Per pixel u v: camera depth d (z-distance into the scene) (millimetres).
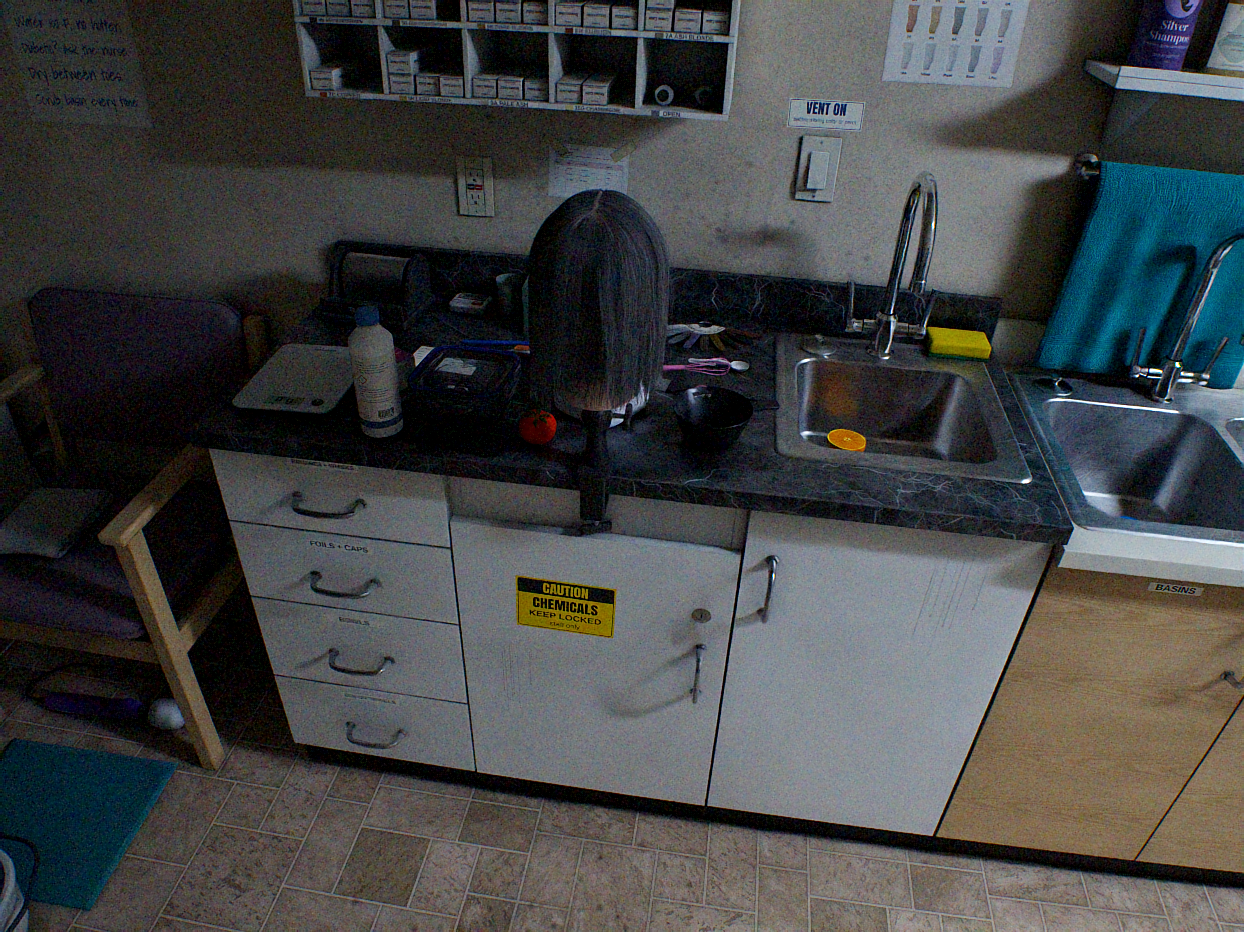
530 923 1607
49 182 1784
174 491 1589
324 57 1463
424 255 1737
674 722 1584
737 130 1535
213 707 1995
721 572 1367
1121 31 1355
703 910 1639
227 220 1777
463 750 1726
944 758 1536
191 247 1824
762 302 1689
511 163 1627
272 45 1564
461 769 1830
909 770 1567
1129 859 1627
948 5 1374
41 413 2145
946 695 1448
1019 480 1278
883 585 1335
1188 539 1238
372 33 1522
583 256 997
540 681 1575
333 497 1399
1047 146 1470
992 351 1640
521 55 1509
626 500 1340
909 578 1320
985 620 1345
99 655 2110
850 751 1561
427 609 1512
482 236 1718
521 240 1711
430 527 1404
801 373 1584
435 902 1634
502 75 1406
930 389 1582
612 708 1587
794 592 1369
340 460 1314
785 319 1702
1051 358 1597
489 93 1400
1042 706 1431
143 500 1541
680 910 1638
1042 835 1620
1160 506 1627
